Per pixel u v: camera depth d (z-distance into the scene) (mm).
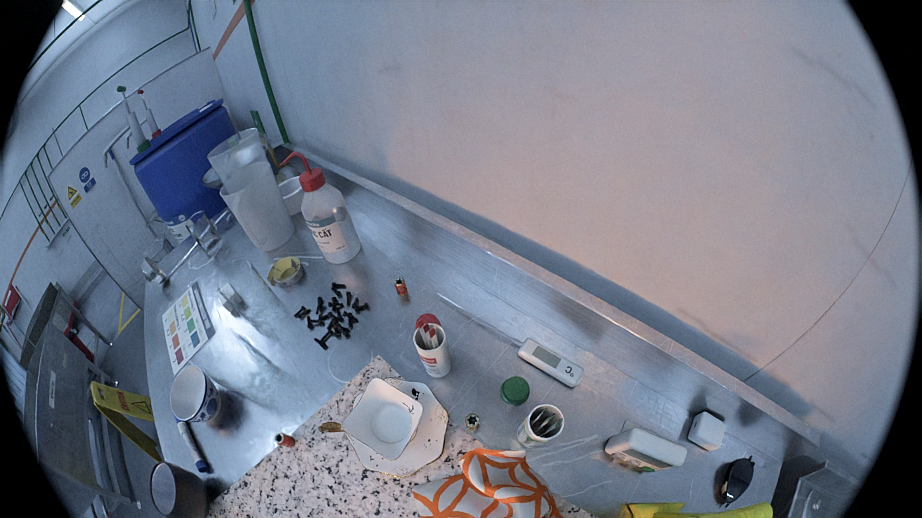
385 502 217
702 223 202
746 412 173
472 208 432
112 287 1713
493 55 249
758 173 135
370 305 403
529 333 356
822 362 111
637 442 190
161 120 1147
